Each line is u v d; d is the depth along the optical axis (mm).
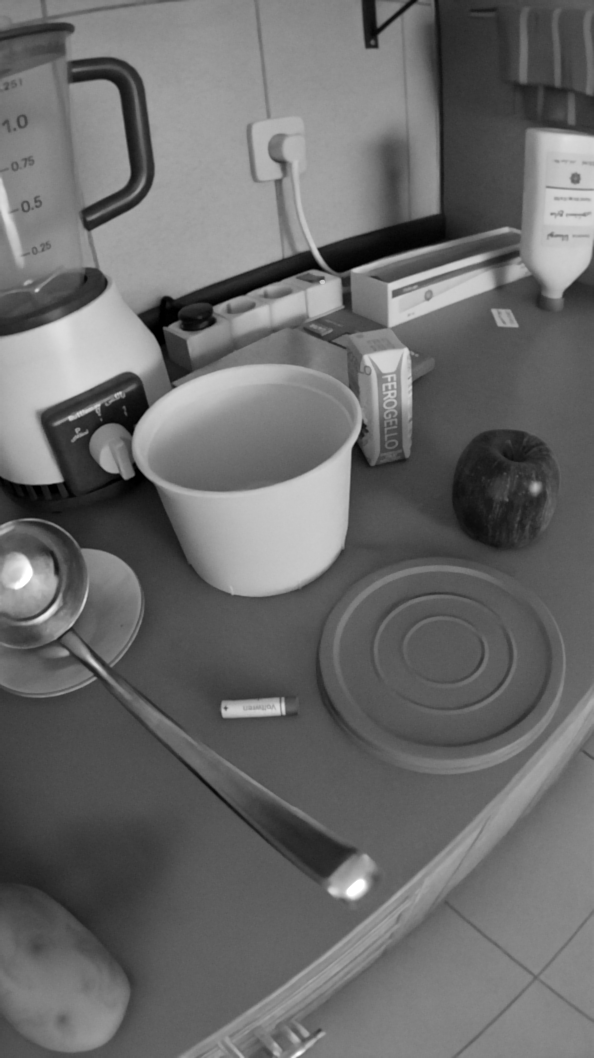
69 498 448
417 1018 803
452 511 438
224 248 679
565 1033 732
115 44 443
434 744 299
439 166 828
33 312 382
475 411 529
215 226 654
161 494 355
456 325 659
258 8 505
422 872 258
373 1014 818
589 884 945
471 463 380
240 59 536
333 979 478
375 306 659
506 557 401
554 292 663
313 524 358
